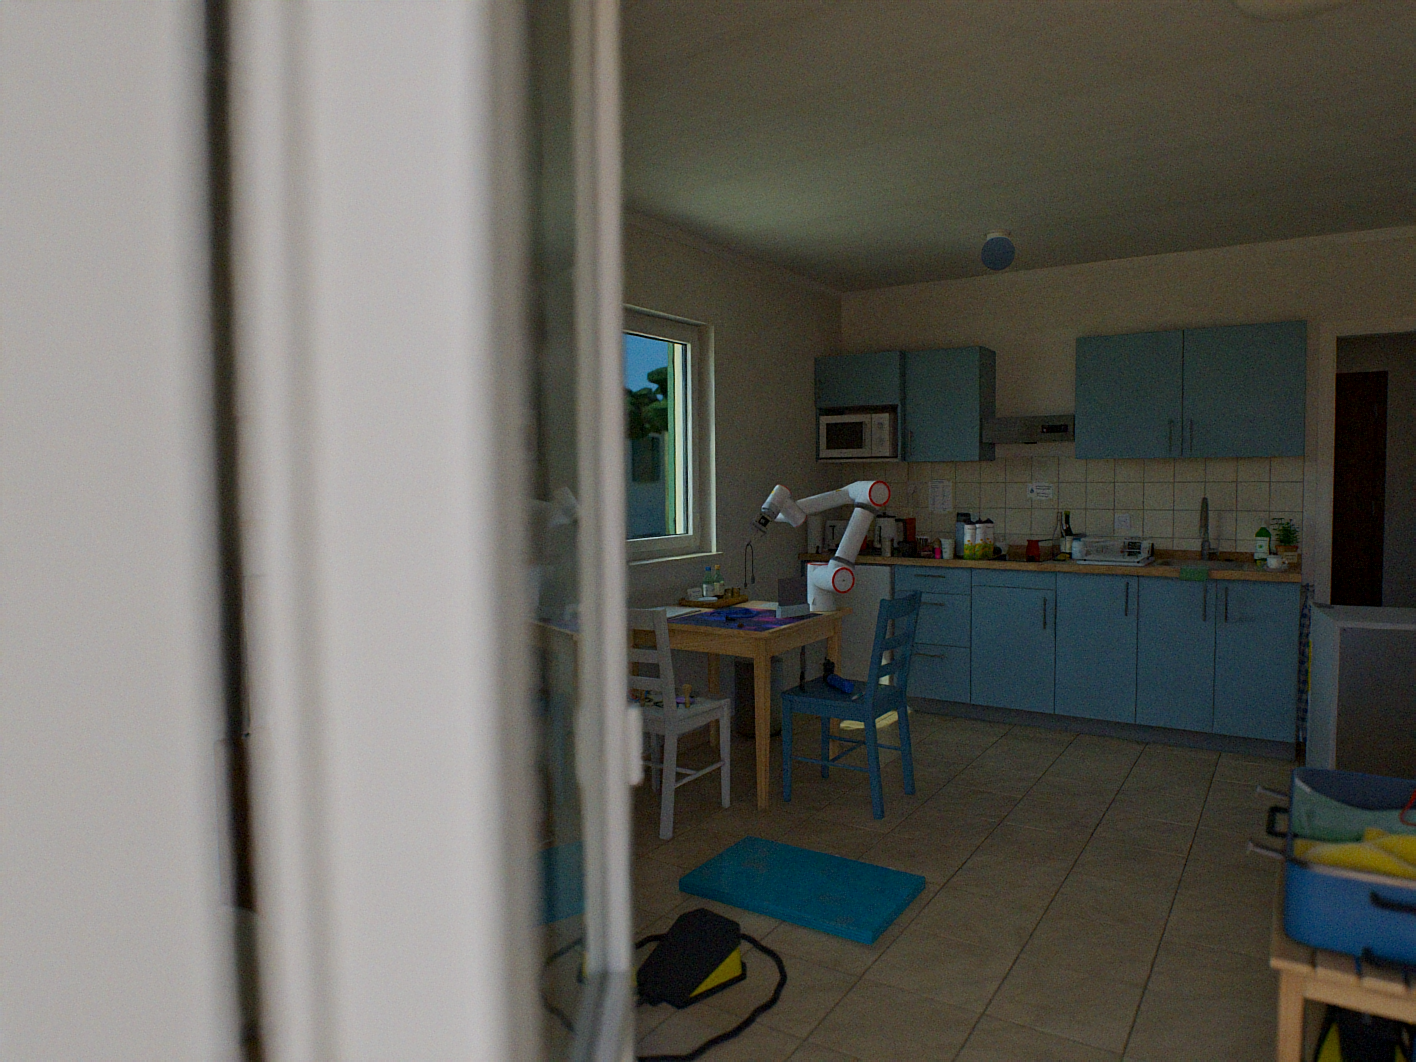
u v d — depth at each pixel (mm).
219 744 2595
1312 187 3772
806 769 4301
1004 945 2652
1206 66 2651
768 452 5268
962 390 5300
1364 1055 1787
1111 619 4674
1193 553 4956
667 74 2709
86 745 269
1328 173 3593
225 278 2619
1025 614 4910
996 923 2786
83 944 268
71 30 260
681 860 3281
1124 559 4705
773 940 2701
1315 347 4616
